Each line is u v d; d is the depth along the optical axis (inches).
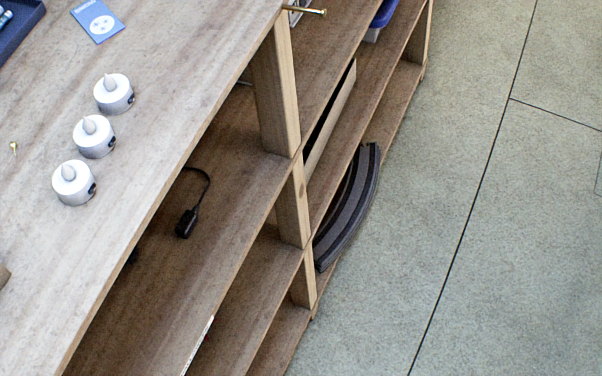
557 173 64.23
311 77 39.58
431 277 59.61
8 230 22.67
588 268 58.71
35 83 26.24
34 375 19.82
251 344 42.86
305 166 46.70
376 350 56.49
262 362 53.80
